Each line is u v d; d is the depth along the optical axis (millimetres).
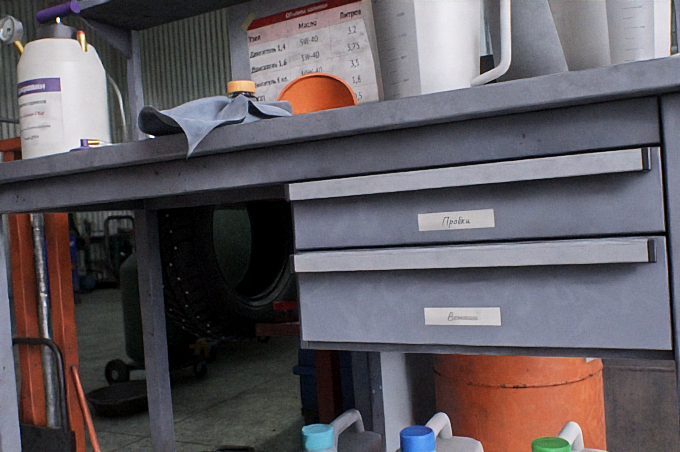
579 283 684
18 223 1631
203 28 9364
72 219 8487
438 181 719
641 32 691
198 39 9414
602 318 675
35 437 1605
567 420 1291
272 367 3460
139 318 3140
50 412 1620
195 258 1559
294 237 864
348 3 1278
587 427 1313
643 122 651
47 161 1005
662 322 649
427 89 803
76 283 7504
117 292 8624
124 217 3433
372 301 796
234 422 2528
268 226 2106
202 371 3358
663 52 702
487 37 2416
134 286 3144
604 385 1662
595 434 1331
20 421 1687
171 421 1524
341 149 808
